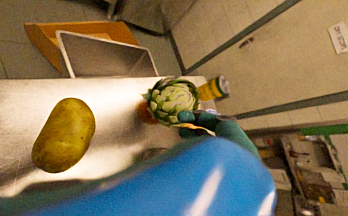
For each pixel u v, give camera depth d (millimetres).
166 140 299
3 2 740
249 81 1344
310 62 1007
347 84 910
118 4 1144
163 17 1369
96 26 1027
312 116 1076
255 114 1372
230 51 1401
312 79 1023
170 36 1946
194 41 1680
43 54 793
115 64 530
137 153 238
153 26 1447
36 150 127
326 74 966
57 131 136
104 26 1086
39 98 163
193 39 1683
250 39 1241
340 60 905
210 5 1426
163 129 302
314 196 2385
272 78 1201
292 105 1139
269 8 1095
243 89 1405
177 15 1415
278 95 1202
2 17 720
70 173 164
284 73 1133
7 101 143
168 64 1772
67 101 155
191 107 209
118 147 216
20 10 785
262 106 1318
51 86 175
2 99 141
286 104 1176
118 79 252
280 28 1078
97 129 201
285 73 1128
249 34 1241
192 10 1591
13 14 757
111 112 224
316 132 1089
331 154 2287
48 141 130
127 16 1195
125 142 227
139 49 487
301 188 2495
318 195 2340
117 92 243
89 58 432
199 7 1519
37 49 792
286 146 2476
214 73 1596
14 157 136
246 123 1475
